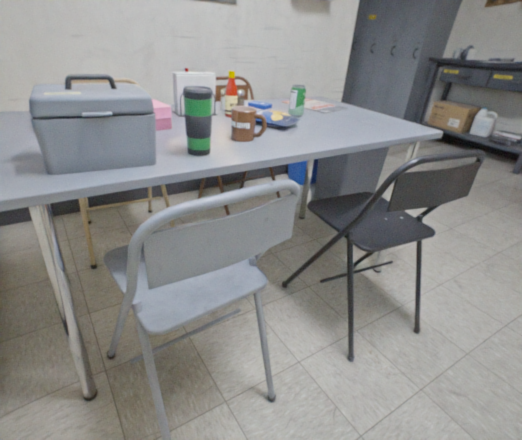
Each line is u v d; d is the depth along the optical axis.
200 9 1.967
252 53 2.259
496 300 1.642
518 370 1.307
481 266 1.883
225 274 0.957
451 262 1.898
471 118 3.725
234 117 1.067
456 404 1.159
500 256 1.986
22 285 1.510
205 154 0.956
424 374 1.251
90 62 1.792
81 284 1.542
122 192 2.192
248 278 0.949
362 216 1.074
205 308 0.839
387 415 1.106
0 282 1.518
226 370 1.211
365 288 1.653
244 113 1.050
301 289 1.613
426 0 3.655
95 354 1.230
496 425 1.120
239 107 1.113
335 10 2.454
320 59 2.573
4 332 1.290
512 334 1.459
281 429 1.045
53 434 0.998
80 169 0.796
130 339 1.299
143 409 1.069
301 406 1.114
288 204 0.777
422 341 1.388
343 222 1.269
